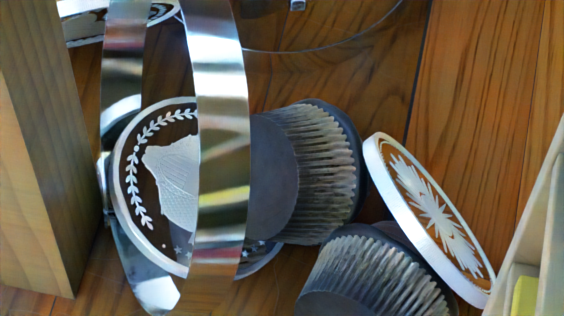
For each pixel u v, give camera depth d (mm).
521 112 627
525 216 397
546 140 620
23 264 551
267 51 619
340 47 626
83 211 559
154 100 627
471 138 619
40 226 512
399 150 575
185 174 575
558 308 331
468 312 575
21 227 516
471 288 520
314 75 636
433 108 627
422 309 516
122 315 571
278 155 531
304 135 532
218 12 462
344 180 538
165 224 561
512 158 614
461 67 640
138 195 561
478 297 526
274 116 539
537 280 402
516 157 615
